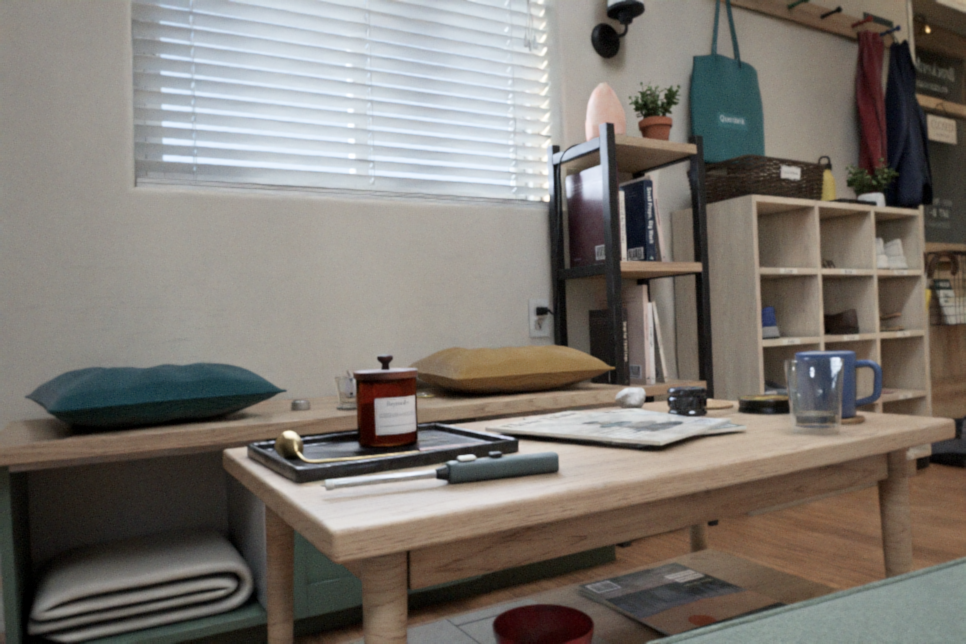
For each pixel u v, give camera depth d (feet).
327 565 4.528
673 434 2.906
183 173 5.772
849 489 7.813
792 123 8.969
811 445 2.771
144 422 4.217
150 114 5.591
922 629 1.085
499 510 2.070
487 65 7.094
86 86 5.162
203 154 5.803
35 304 4.979
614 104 6.756
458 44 6.908
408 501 2.124
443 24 6.789
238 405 4.415
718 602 3.460
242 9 5.940
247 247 5.701
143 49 5.613
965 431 8.933
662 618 3.303
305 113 6.196
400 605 2.057
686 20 8.112
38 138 5.007
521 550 2.299
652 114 6.866
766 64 8.759
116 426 4.167
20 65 4.959
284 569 3.142
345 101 6.359
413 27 6.743
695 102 7.894
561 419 3.522
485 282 6.752
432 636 3.273
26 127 4.972
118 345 5.233
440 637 3.259
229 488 5.391
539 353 5.498
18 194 4.941
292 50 6.160
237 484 5.098
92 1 5.188
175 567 4.315
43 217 5.014
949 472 8.516
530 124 7.316
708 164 8.220
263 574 4.448
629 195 6.794
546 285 7.087
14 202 4.929
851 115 9.577
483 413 4.959
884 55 10.002
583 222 6.860
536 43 7.221
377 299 6.226
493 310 6.787
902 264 8.230
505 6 7.267
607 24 7.490
